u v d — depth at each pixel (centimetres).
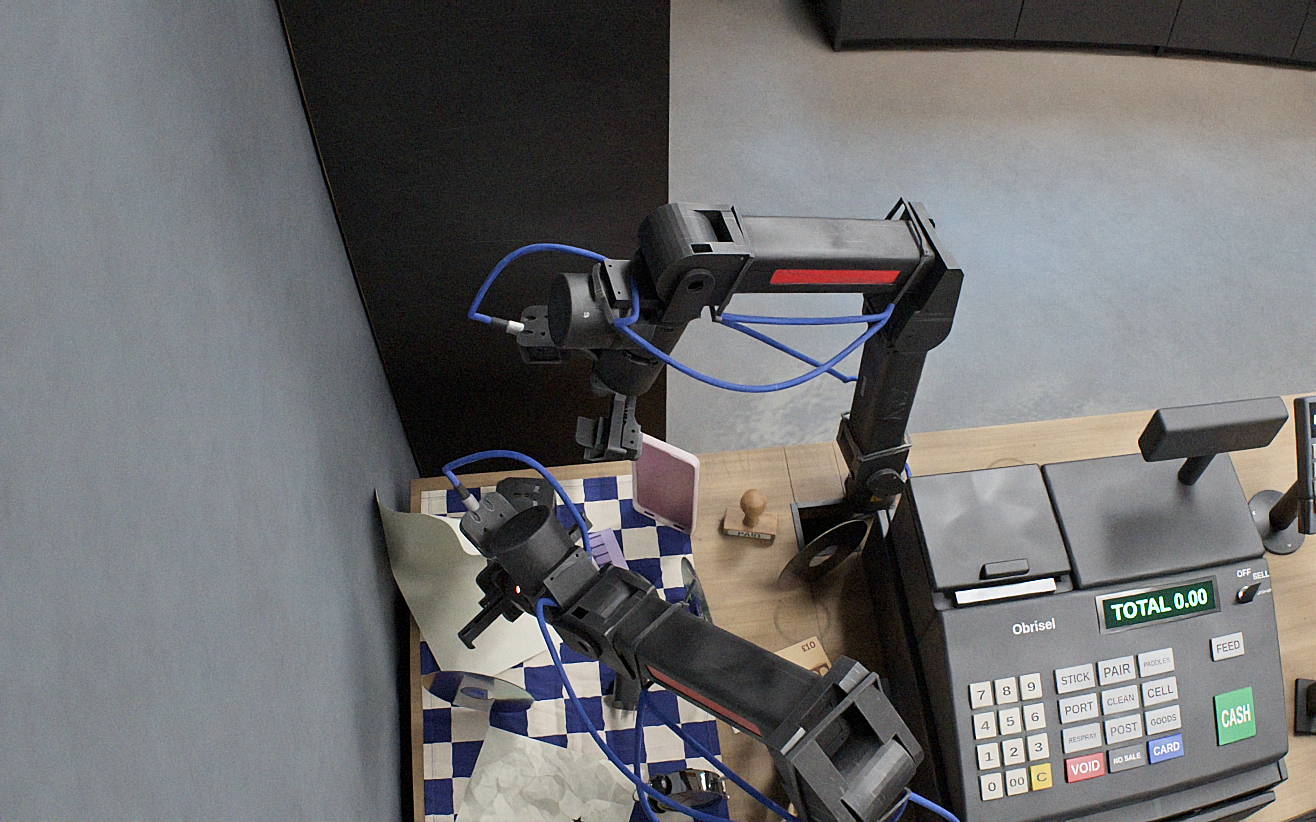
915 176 295.8
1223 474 108.4
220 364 69.7
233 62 74.3
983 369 257.3
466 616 121.1
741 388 89.5
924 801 79.9
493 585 102.9
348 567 102.2
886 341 99.2
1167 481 108.0
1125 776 96.0
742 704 73.7
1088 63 331.2
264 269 81.8
